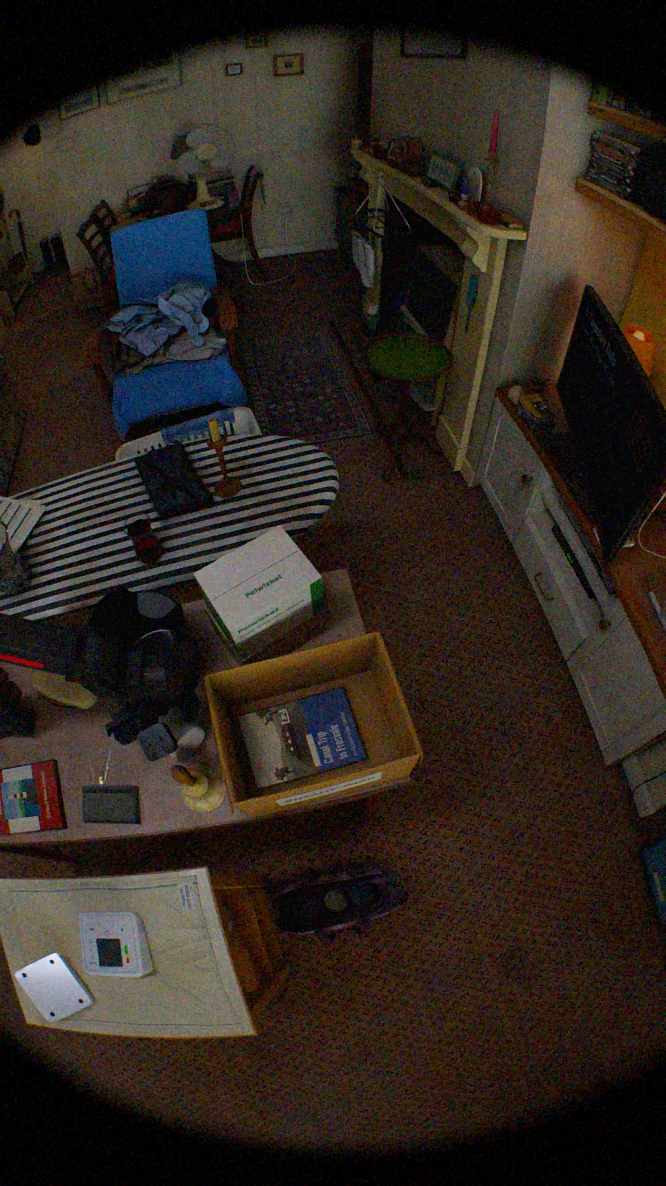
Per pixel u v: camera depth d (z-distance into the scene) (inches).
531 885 52.83
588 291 48.54
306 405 93.93
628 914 49.29
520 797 58.82
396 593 73.63
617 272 51.10
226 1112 35.05
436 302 72.17
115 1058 37.94
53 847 53.59
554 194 40.91
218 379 82.13
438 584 74.42
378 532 79.00
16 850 39.51
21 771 31.78
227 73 74.98
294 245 132.73
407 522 80.03
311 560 76.36
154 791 32.42
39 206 125.18
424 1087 38.24
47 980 22.61
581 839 55.45
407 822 57.64
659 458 37.07
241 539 40.36
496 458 73.17
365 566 75.88
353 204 106.89
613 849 54.33
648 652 46.45
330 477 43.63
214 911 28.31
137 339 74.77
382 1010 44.95
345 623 39.25
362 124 95.94
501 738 62.88
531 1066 38.65
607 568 51.48
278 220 124.12
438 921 51.08
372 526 79.57
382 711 35.59
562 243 47.04
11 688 30.16
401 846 56.11
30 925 25.96
